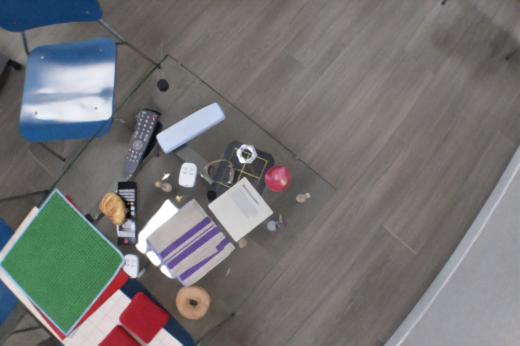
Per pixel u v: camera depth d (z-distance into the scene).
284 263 1.604
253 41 1.733
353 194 1.643
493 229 1.447
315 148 1.668
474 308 1.207
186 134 0.896
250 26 1.744
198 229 0.882
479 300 1.213
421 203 1.638
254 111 1.689
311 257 1.608
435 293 1.499
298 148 1.668
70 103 1.235
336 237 1.619
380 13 1.760
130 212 0.878
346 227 1.624
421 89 1.708
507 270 1.182
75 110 1.230
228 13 1.753
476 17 1.767
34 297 0.855
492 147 1.674
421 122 1.687
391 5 1.767
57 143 1.669
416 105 1.698
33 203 1.632
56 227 0.879
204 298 0.845
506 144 1.677
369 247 1.613
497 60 1.735
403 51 1.733
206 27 1.743
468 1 1.780
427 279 1.594
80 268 0.866
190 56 1.723
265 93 1.700
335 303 1.582
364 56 1.727
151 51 1.727
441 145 1.673
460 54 1.736
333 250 1.612
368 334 1.563
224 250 0.880
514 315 1.002
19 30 1.122
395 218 1.630
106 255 0.871
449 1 1.777
